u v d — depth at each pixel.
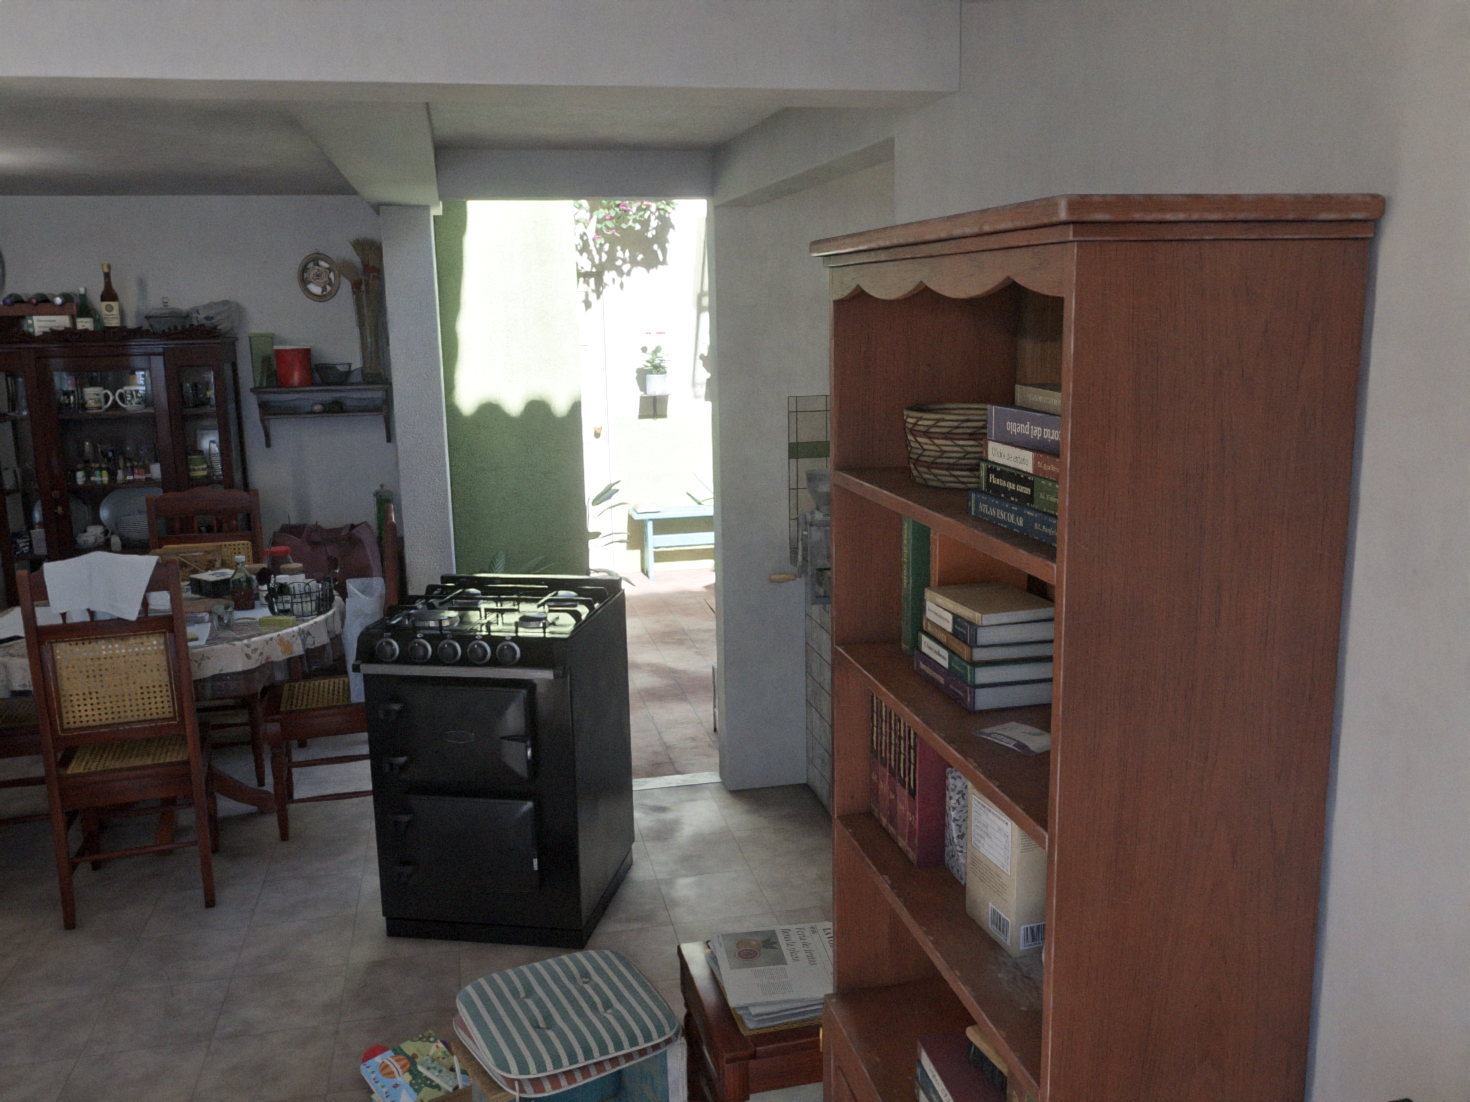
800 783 4.786
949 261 1.453
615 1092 2.524
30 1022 3.270
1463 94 1.116
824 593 4.269
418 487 5.439
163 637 3.727
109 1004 3.348
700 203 8.231
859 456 1.970
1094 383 1.188
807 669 4.670
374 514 5.968
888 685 1.800
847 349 1.934
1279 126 1.365
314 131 2.994
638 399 8.385
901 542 2.012
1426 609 1.198
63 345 5.156
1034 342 1.930
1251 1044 1.374
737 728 4.691
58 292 5.503
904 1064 1.934
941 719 1.651
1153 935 1.320
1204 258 1.188
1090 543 1.219
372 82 1.999
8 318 5.327
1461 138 1.122
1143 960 1.323
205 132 3.605
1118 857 1.293
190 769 3.814
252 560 5.090
